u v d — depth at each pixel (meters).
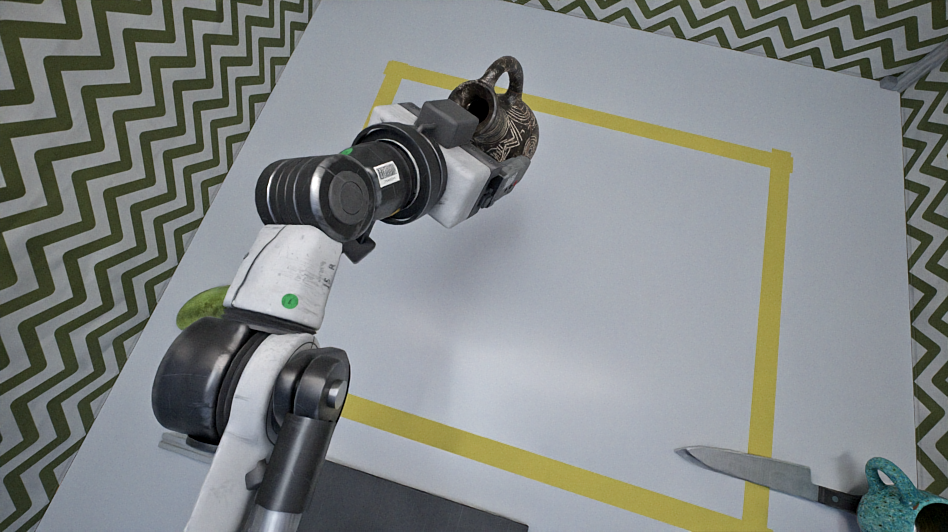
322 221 0.212
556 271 0.708
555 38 0.869
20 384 0.518
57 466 0.594
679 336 0.673
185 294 0.695
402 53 0.857
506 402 0.641
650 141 0.790
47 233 0.503
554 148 0.785
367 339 0.672
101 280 0.585
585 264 0.712
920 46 0.754
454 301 0.691
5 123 0.437
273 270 0.200
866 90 0.827
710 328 0.677
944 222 0.669
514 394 0.645
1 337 0.485
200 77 0.656
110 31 0.512
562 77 0.837
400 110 0.320
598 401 0.641
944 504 0.506
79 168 0.519
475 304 0.690
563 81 0.834
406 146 0.279
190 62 0.632
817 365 0.658
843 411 0.637
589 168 0.771
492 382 0.650
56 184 0.498
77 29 0.478
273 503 0.142
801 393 0.645
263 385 0.178
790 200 0.750
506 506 0.596
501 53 0.857
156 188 0.632
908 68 0.796
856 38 0.772
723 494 0.601
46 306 0.524
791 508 0.595
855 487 0.604
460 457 0.617
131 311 0.646
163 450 0.620
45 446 0.570
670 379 0.652
